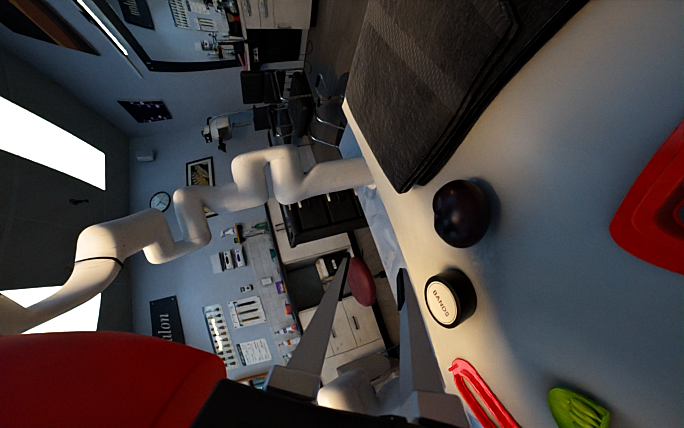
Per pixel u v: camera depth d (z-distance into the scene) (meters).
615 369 0.141
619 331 0.133
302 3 2.101
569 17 0.124
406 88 0.210
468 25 0.133
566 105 0.126
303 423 0.054
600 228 0.125
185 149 3.379
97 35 2.241
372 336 2.461
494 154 0.177
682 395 0.129
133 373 0.095
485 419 0.241
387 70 0.227
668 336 0.123
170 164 3.240
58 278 1.915
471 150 0.201
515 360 0.193
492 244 0.202
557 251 0.145
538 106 0.137
